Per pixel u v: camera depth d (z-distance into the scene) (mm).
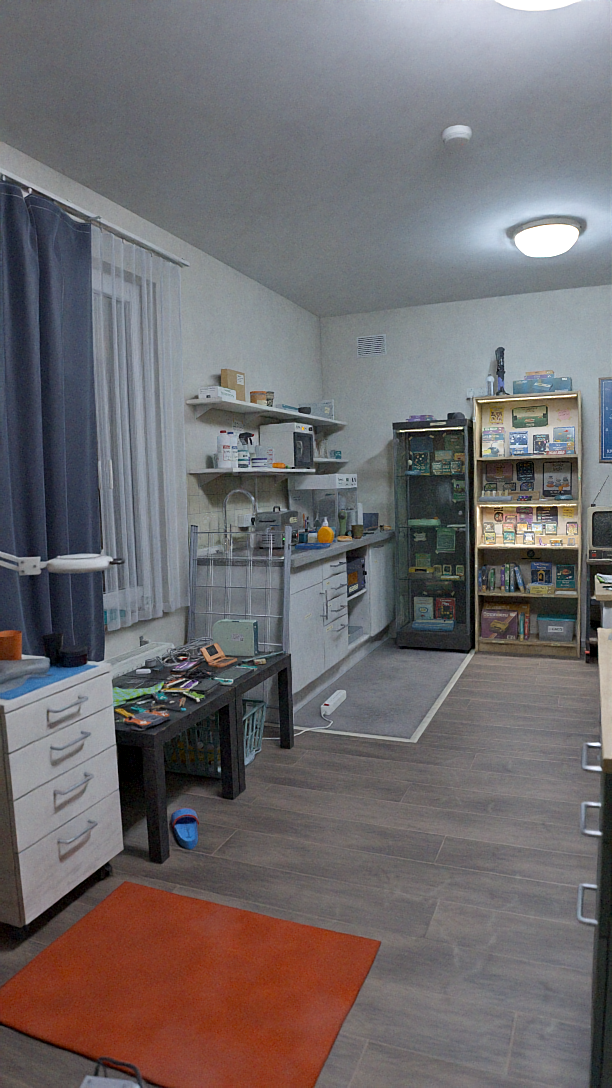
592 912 1909
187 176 2854
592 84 2206
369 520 5257
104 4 1762
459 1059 1421
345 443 5492
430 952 1776
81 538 2808
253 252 3859
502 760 3009
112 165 2719
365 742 3281
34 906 1828
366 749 3194
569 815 2485
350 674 4456
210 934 1870
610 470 4773
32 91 2157
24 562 1947
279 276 4335
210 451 3912
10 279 2411
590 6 1811
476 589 4887
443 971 1701
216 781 2891
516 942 1799
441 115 2411
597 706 3660
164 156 2664
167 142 2551
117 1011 1581
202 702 2530
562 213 3362
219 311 3992
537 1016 1533
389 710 3730
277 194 3074
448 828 2433
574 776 2812
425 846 2316
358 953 1769
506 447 4997
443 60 2074
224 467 3664
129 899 2039
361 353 5362
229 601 3634
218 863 2249
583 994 1592
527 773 2864
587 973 1663
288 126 2467
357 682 4273
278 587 3518
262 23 1875
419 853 2273
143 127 2431
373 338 5315
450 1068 1398
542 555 4970
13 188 2378
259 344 4478
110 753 2138
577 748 3104
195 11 1811
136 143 2547
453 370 5120
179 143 2564
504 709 3677
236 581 3607
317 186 3001
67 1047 1465
